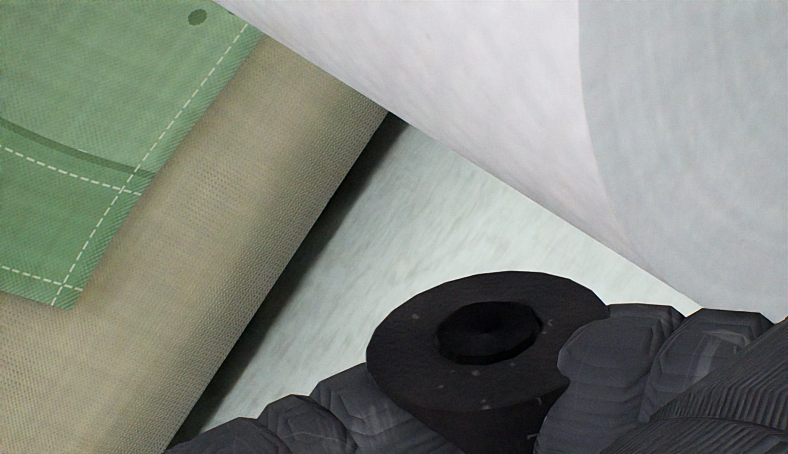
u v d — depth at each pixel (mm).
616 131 190
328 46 242
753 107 204
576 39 181
